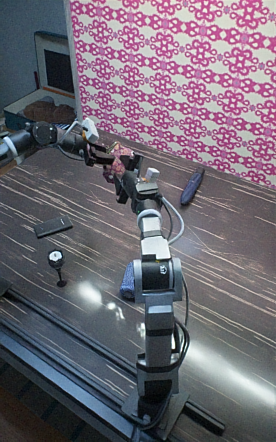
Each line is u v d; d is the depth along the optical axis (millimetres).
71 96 2518
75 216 1493
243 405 969
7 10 2537
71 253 1352
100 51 1686
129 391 998
